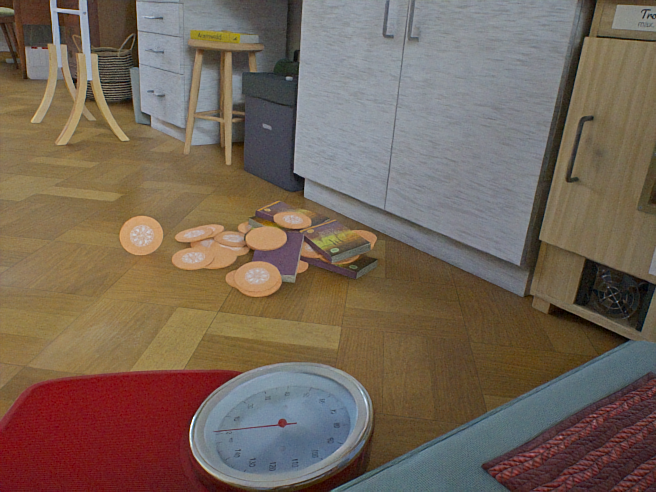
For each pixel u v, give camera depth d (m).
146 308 1.106
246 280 1.215
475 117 1.237
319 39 1.601
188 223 1.567
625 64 0.974
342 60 1.541
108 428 0.697
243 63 2.502
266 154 1.990
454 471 0.276
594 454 0.291
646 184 0.984
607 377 0.364
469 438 0.300
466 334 1.105
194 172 2.067
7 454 0.643
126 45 3.677
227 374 0.822
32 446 0.658
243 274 1.231
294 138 1.851
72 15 3.746
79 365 0.915
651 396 0.343
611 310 1.111
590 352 1.075
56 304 1.094
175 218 1.596
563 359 1.045
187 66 2.342
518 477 0.272
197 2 2.276
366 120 1.510
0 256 1.276
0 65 4.874
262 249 1.320
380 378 0.946
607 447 0.297
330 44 1.568
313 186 1.832
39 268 1.234
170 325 1.054
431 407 0.883
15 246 1.334
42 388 0.758
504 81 1.165
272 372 0.779
